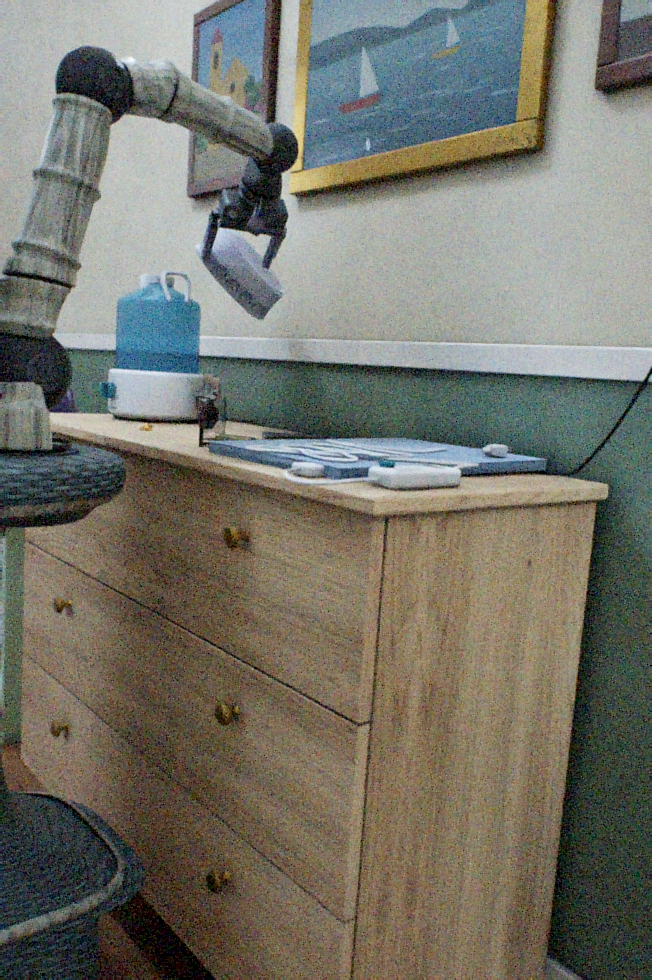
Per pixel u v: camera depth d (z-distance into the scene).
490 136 1.290
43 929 1.097
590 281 1.188
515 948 1.218
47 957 1.115
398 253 1.483
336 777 0.994
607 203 1.163
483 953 1.172
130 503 1.387
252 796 1.135
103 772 1.509
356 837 0.986
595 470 1.193
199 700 1.236
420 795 1.042
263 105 1.745
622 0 1.115
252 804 1.136
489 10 1.286
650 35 1.087
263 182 1.376
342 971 1.006
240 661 1.147
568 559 1.155
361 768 0.974
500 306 1.313
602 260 1.172
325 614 0.999
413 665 1.000
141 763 1.390
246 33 1.787
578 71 1.190
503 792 1.145
